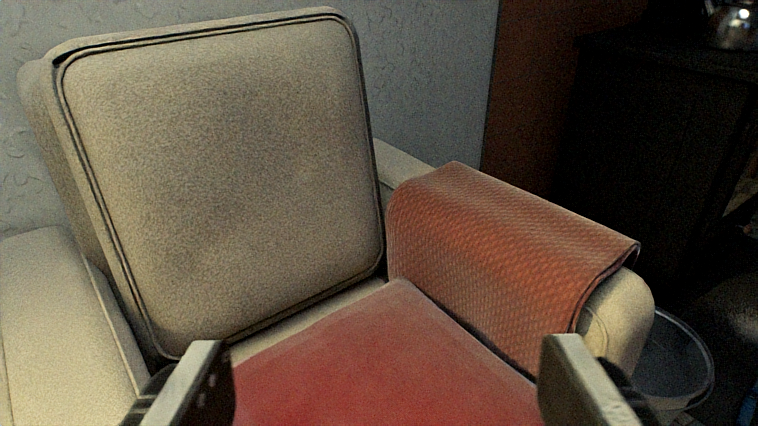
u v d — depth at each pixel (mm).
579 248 637
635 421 83
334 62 699
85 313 583
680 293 1486
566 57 1430
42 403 474
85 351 529
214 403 103
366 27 987
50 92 535
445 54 1150
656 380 1100
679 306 1438
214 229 652
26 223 765
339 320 664
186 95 586
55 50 533
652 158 1206
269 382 588
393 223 794
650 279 1319
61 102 543
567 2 1323
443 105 1220
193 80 589
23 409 474
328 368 590
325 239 771
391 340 620
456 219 715
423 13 1059
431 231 736
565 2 1318
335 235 782
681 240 1216
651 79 1147
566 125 1370
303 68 668
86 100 543
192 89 589
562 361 99
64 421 457
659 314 1069
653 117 1172
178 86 581
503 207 725
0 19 642
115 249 614
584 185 1382
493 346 706
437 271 760
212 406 102
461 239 697
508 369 606
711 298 1466
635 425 82
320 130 714
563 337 107
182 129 592
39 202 764
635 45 1158
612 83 1225
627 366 646
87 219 662
